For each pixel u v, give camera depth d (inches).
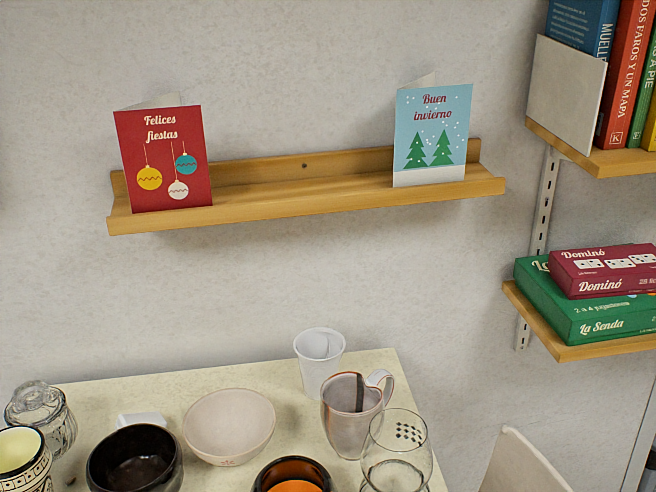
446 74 36.31
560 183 41.39
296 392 39.68
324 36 33.99
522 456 41.58
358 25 34.04
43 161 34.45
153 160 31.88
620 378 51.74
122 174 35.13
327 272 41.39
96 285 38.72
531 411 51.68
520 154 39.78
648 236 44.97
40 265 37.39
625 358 50.69
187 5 31.98
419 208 40.32
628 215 43.72
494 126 38.49
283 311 42.25
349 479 33.89
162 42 32.62
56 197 35.56
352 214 39.63
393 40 34.79
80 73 32.61
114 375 42.23
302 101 35.51
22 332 39.35
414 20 34.47
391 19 34.22
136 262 38.46
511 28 35.70
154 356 42.08
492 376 48.88
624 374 51.59
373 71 35.43
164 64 33.16
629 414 54.19
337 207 34.47
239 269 40.04
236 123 35.42
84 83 32.88
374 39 34.57
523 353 48.30
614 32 30.75
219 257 39.36
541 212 41.65
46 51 31.81
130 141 31.19
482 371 48.42
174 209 33.38
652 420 54.98
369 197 34.54
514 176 40.48
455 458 52.76
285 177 37.05
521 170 40.36
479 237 42.29
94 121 33.92
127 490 32.93
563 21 33.29
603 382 51.59
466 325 45.86
